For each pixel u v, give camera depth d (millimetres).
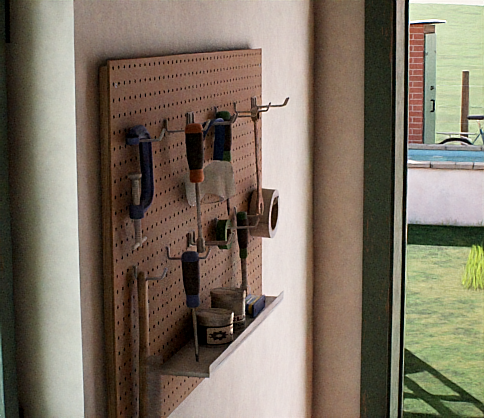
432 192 11559
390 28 3443
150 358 1936
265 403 3029
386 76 3468
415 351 7048
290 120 3214
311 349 3641
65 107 1720
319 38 3516
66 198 1741
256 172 2522
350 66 3505
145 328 1927
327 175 3573
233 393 2696
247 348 2815
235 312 2308
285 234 3199
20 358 1801
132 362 1936
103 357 1864
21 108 1738
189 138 2037
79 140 1737
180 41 2209
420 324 7693
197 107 2257
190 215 2236
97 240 1824
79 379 1780
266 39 2901
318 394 3685
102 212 1837
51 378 1793
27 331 1791
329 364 3661
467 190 11466
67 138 1726
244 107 2618
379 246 3550
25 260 1774
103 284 1855
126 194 1882
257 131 2517
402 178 3723
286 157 3178
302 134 3384
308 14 3416
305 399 3574
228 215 2399
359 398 3652
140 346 1932
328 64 3521
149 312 2015
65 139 1727
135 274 1924
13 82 1735
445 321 7763
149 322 2017
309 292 3573
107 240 1842
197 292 2085
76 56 1713
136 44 1968
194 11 2291
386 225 3535
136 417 1963
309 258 3553
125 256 1887
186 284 2080
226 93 2463
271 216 2759
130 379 1928
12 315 1745
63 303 1768
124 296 1888
